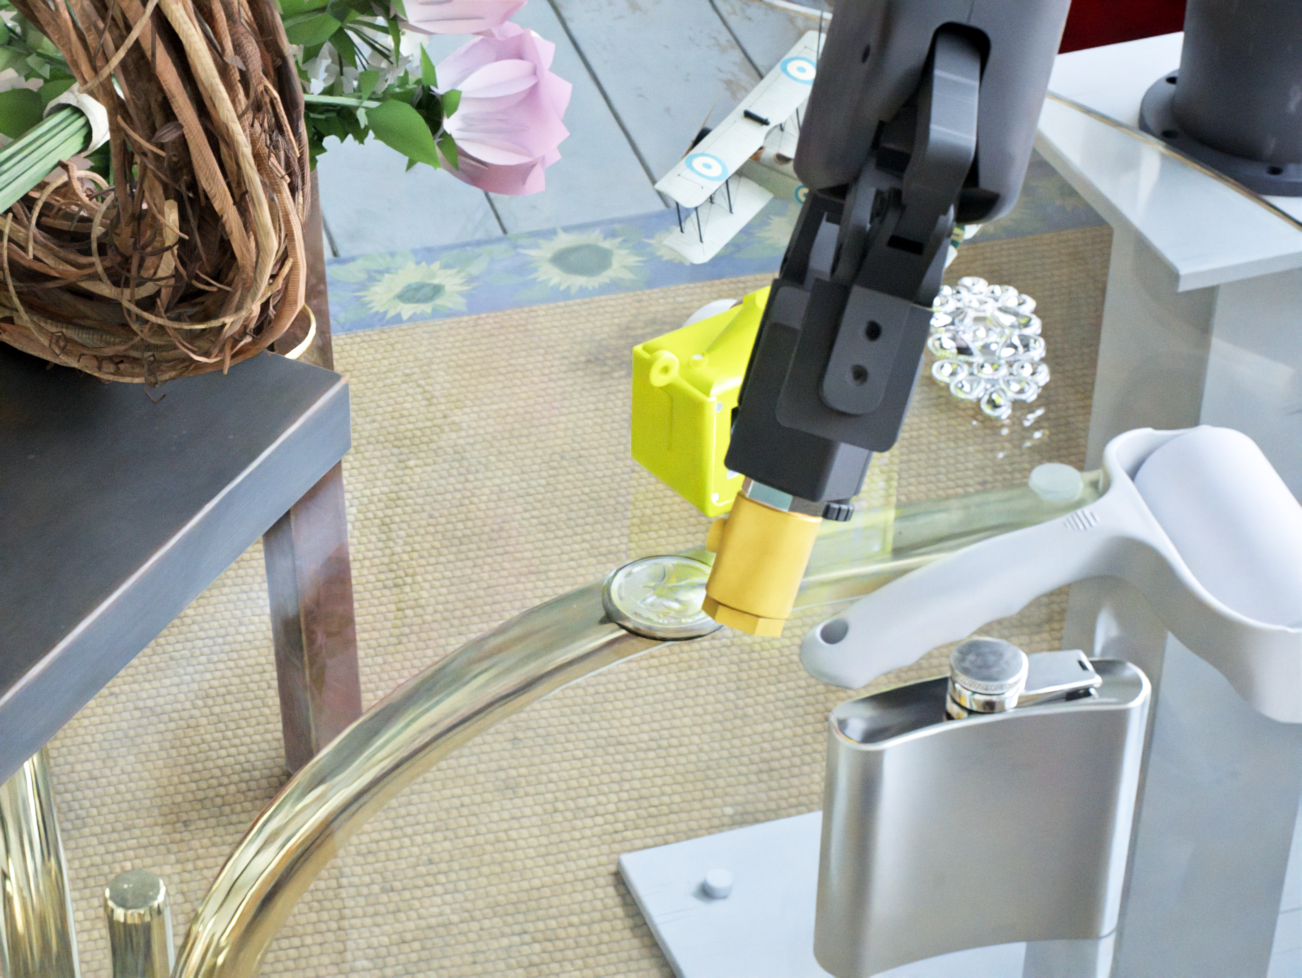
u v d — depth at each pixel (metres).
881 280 0.819
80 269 1.148
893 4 0.817
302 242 1.032
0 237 1.176
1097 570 1.038
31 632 1.054
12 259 1.169
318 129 1.288
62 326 1.159
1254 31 1.460
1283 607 1.010
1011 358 1.196
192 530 1.101
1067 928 0.952
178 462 1.129
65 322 1.161
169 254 1.026
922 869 0.929
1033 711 0.902
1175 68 1.592
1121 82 1.584
